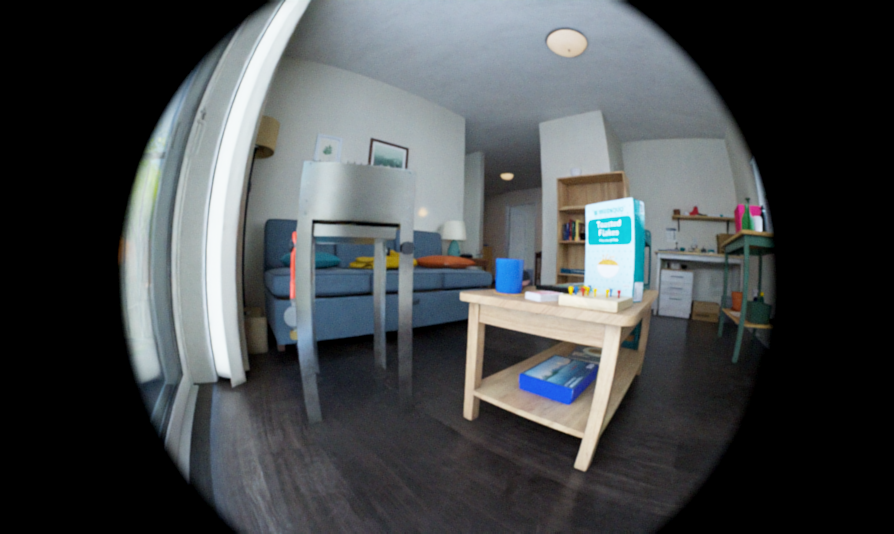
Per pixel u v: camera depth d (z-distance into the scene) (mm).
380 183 773
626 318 459
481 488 505
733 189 1973
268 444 551
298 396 861
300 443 597
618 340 490
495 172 5508
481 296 735
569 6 1101
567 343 1291
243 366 830
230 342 773
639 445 566
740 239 977
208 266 775
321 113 2021
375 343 1214
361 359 1327
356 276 1527
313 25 1324
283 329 1246
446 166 3098
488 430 759
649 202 3028
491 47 1802
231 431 545
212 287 783
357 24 1439
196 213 722
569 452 611
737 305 1256
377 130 2440
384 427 752
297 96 1827
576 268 2940
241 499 321
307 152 2004
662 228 2916
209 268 776
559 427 582
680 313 2337
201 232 748
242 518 269
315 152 2035
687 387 835
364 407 861
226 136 742
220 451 442
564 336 593
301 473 480
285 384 934
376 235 801
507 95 2608
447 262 2141
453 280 2055
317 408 724
